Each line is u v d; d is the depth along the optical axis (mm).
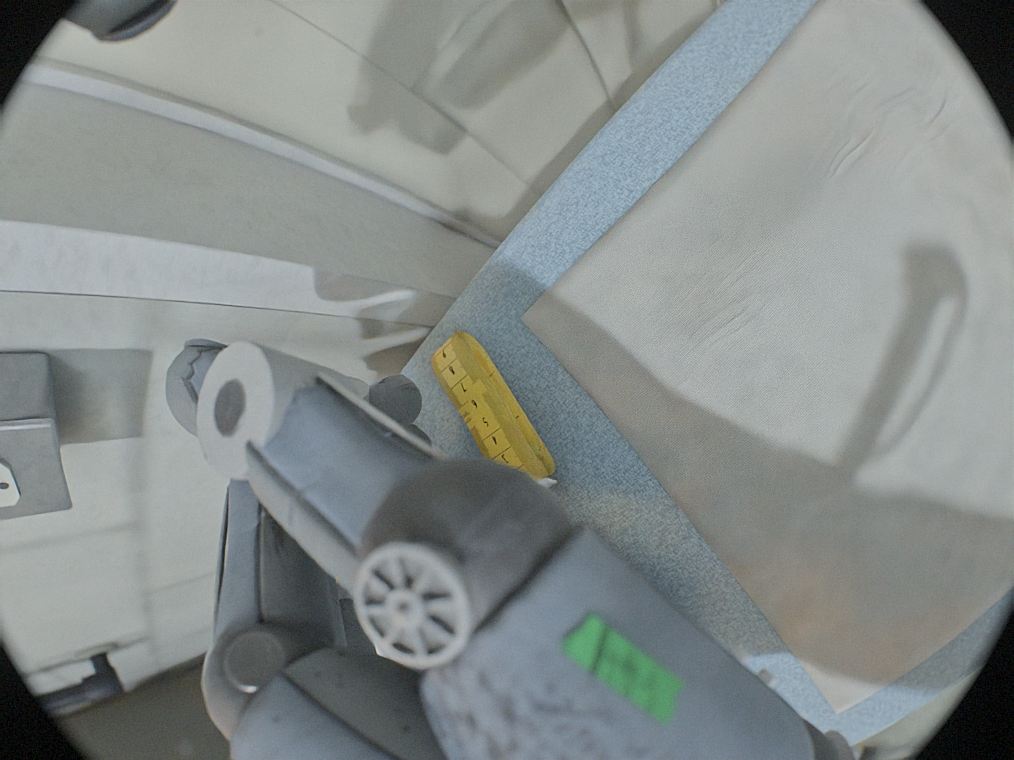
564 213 177
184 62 165
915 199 90
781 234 117
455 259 367
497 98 391
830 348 118
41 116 81
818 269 112
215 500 266
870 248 103
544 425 186
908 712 79
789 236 115
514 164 505
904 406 102
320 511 55
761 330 128
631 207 159
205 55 172
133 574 247
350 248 221
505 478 57
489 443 176
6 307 69
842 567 113
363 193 331
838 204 103
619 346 165
